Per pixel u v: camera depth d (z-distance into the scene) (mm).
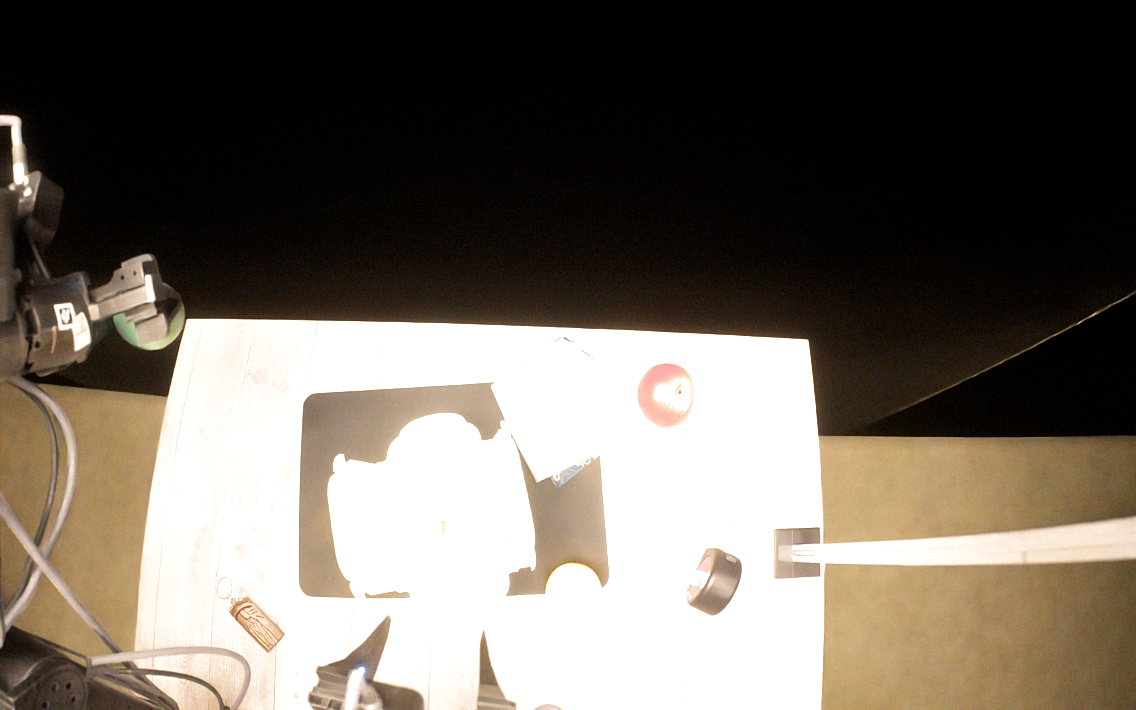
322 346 677
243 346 679
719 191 467
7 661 221
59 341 259
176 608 565
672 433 634
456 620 500
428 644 559
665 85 354
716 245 556
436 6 298
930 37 268
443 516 536
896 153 380
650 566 585
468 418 641
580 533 596
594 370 640
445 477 540
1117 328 609
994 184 387
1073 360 759
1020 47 250
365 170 465
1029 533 232
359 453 628
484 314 774
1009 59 262
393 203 516
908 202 438
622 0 288
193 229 560
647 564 586
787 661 542
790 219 495
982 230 456
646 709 532
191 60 323
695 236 543
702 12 289
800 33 291
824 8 269
